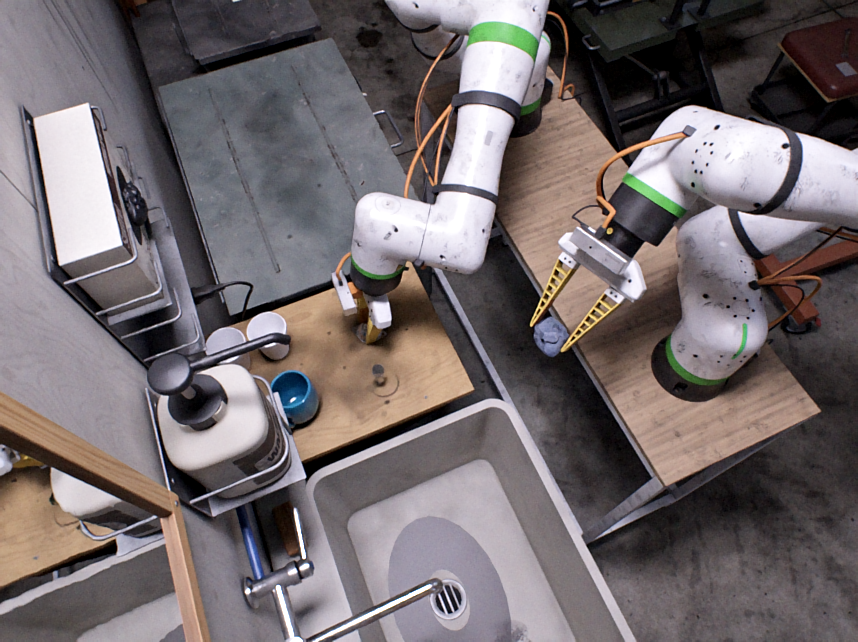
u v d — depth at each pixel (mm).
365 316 1348
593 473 2100
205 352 1353
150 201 1394
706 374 1157
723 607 1900
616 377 1279
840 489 2064
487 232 1043
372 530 1501
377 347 1340
